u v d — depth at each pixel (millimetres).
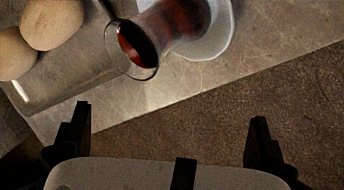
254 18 407
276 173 231
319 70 1509
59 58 617
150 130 2226
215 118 1920
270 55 418
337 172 1685
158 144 2248
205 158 2094
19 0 603
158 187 193
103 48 551
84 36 560
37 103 719
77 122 247
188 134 2076
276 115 1719
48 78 660
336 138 1609
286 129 1725
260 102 1732
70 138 235
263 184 201
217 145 2000
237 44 433
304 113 1637
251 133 266
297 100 1626
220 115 1894
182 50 457
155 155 2311
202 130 2007
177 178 195
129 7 491
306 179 1796
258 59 428
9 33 603
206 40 441
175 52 461
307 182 1801
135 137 2331
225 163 2031
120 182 193
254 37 418
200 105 1932
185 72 493
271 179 204
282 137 1758
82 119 252
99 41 548
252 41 421
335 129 1592
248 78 1706
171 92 523
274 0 386
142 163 205
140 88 551
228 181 200
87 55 577
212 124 1950
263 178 204
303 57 1520
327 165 1696
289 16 385
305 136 1688
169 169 203
